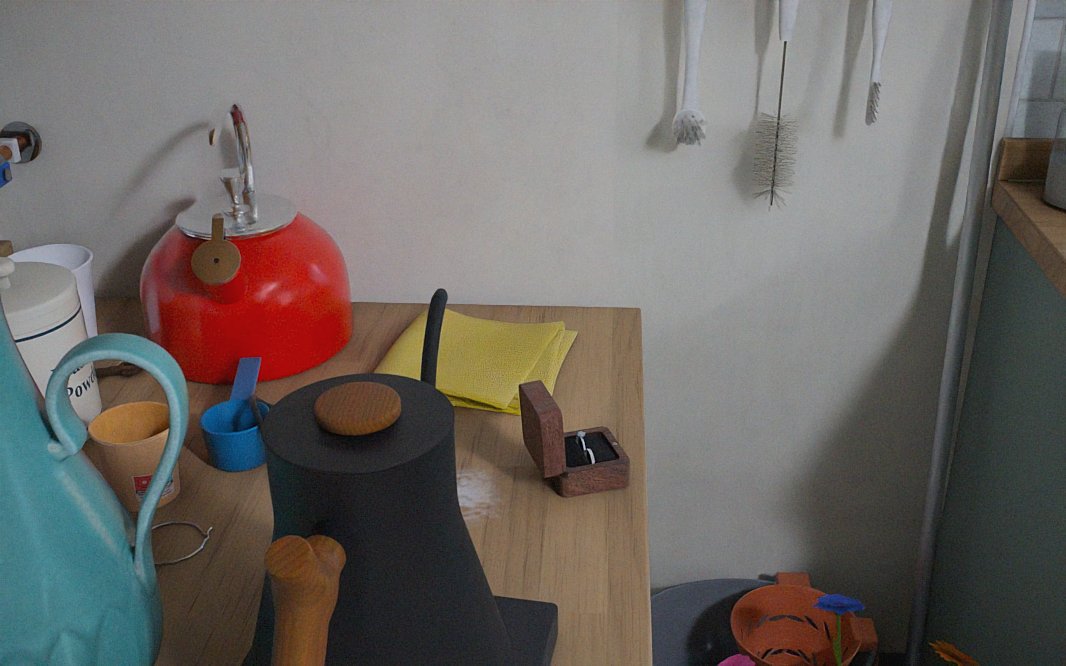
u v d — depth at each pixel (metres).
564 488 0.858
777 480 1.791
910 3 1.456
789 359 1.695
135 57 1.082
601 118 1.080
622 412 0.972
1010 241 1.516
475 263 1.155
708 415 1.747
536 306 1.157
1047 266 1.354
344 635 0.572
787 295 1.649
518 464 0.903
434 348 0.699
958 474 1.718
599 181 1.108
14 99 1.109
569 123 1.084
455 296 1.173
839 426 1.741
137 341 0.572
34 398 0.580
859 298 1.644
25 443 0.571
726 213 1.599
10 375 0.565
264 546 0.813
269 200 1.064
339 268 1.055
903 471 1.769
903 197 1.572
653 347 1.701
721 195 1.587
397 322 1.127
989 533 1.573
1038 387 1.406
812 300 1.650
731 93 1.523
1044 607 1.371
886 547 1.835
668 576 1.889
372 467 0.541
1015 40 1.468
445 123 1.092
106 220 1.160
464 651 0.600
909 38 1.476
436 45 1.059
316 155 1.115
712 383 1.721
